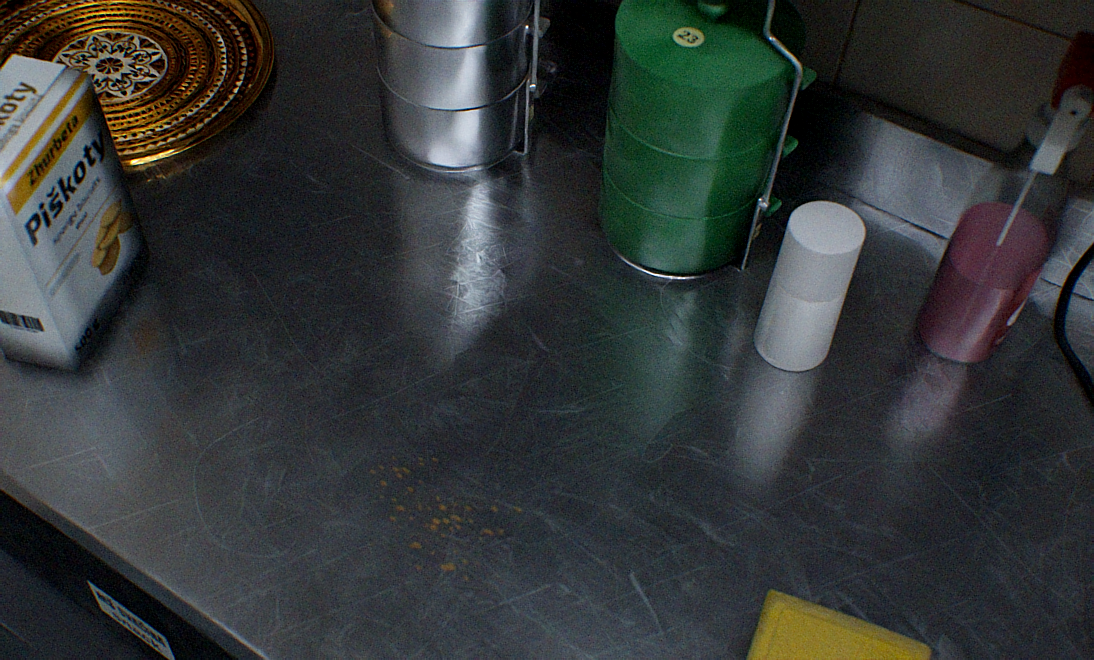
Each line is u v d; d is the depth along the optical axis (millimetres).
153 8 1235
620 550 859
